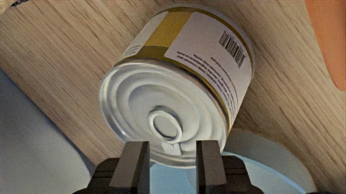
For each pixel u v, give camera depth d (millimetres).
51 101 381
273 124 314
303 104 297
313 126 303
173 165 272
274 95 301
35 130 402
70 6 319
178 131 257
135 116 266
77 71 351
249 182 122
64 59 349
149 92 252
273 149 306
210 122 249
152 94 252
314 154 316
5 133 382
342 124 295
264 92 302
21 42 355
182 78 233
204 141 143
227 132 251
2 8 187
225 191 103
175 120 254
